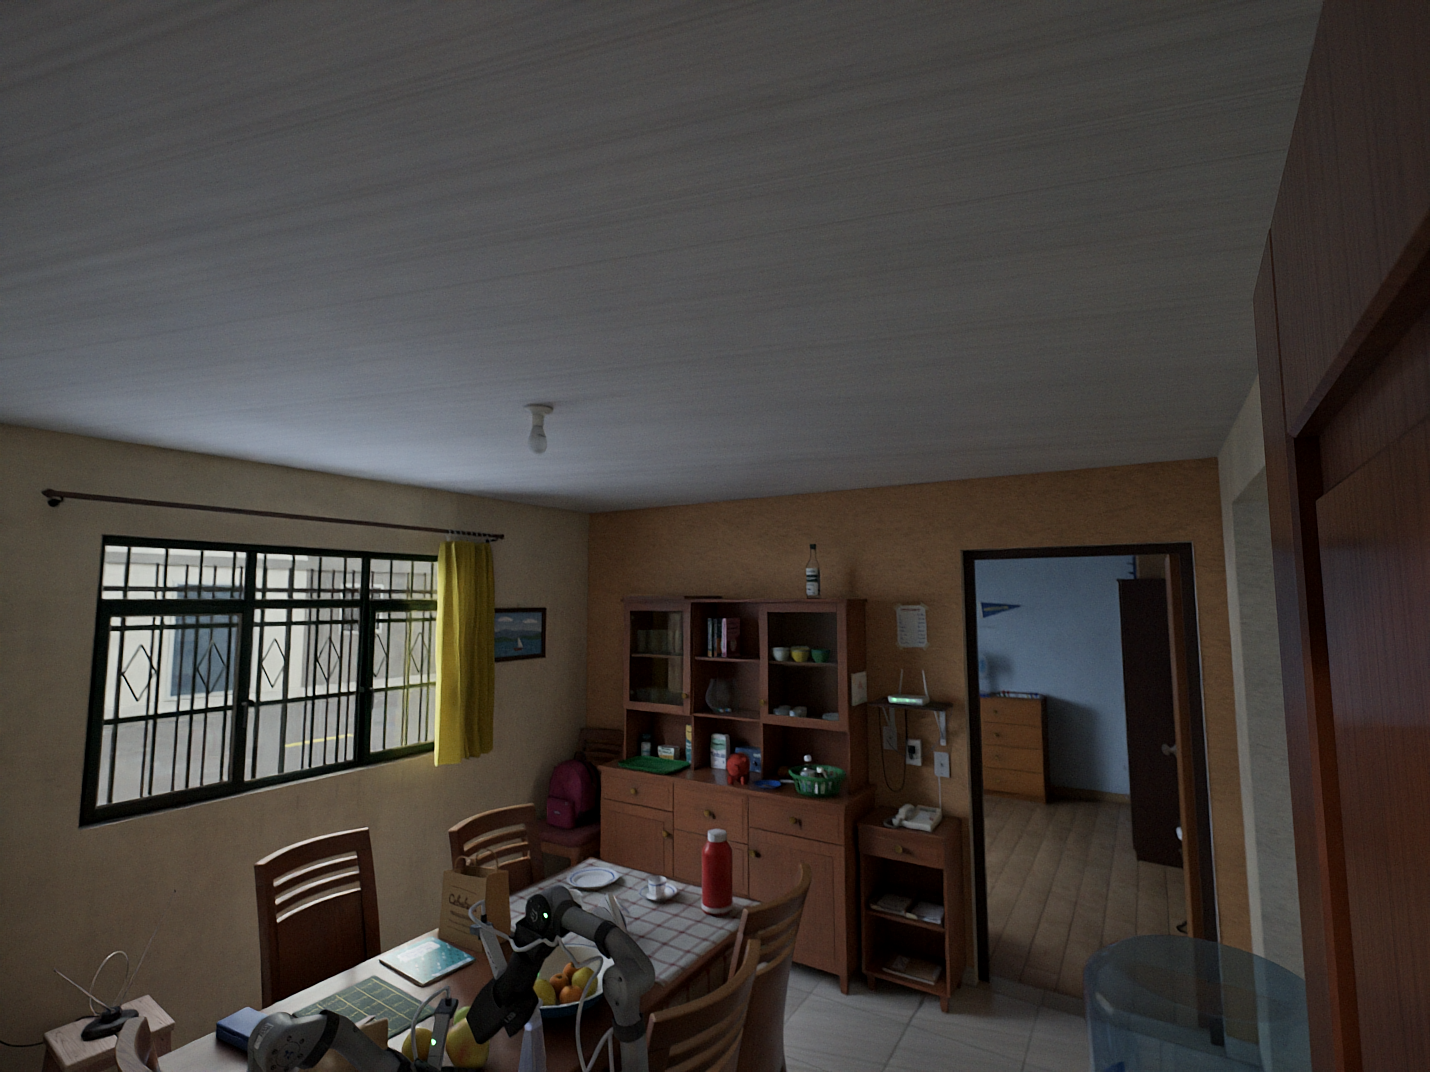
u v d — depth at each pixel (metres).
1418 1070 0.223
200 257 1.203
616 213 1.066
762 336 1.569
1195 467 2.937
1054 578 6.564
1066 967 3.400
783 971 2.009
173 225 1.100
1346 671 0.288
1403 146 0.168
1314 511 0.357
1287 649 0.409
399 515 3.545
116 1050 1.289
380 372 1.812
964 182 0.990
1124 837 5.252
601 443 2.639
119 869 2.523
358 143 0.902
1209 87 0.807
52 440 2.427
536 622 4.280
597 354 1.680
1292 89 0.810
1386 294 0.194
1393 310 0.201
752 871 3.417
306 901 3.067
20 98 0.822
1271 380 0.404
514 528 4.189
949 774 3.369
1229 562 2.709
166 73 0.782
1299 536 0.360
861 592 3.679
